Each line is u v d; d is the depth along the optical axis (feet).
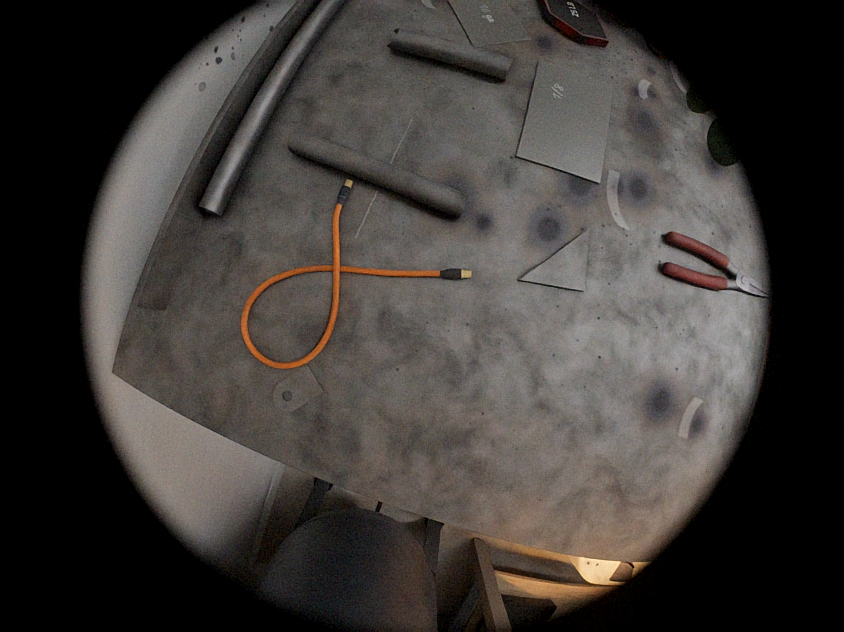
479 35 1.120
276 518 3.642
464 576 3.569
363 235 1.027
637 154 1.070
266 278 1.009
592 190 1.050
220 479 2.194
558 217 1.037
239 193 1.043
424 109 1.083
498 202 1.042
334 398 0.966
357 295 1.004
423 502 0.931
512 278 1.013
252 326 0.991
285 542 2.452
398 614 1.708
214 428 0.951
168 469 1.525
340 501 3.680
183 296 1.001
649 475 0.939
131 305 0.996
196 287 1.004
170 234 0.913
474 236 1.028
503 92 1.094
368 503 3.681
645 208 1.045
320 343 0.965
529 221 1.035
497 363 0.981
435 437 0.954
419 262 1.017
